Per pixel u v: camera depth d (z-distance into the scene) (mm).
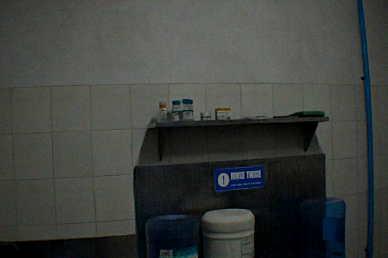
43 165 2093
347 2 2656
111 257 1479
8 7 2056
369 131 2604
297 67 2521
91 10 2184
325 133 2564
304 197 2486
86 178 2154
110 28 2211
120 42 2224
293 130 2498
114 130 2203
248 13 2439
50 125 2109
